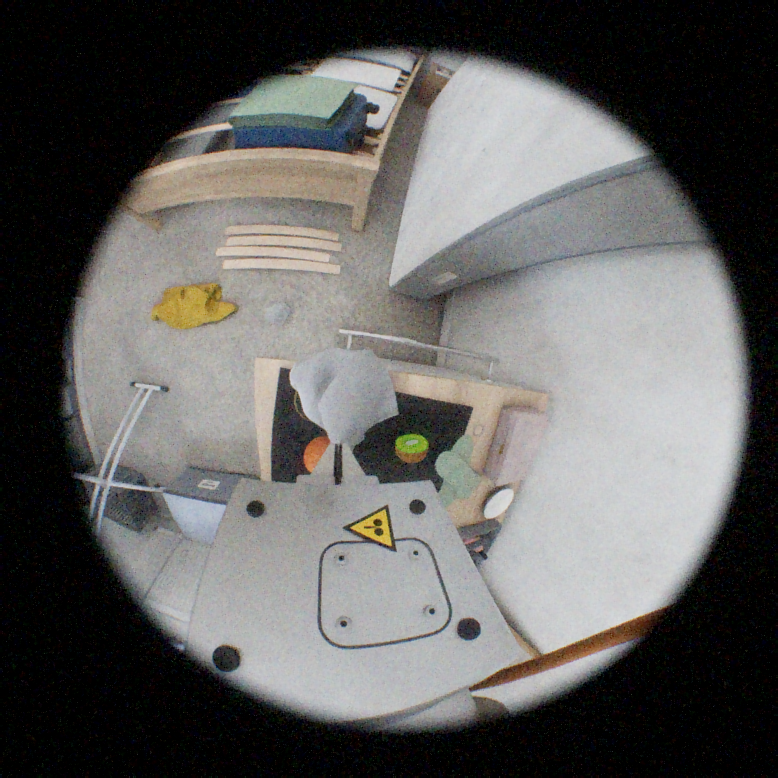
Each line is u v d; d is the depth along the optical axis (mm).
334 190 536
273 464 273
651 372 211
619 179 85
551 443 437
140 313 500
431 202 558
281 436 269
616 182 92
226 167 277
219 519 646
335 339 949
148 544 424
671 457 155
